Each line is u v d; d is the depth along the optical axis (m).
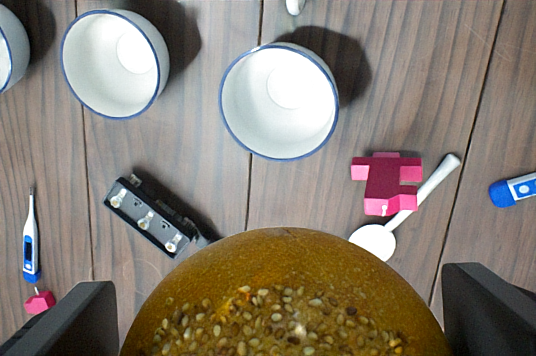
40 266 0.620
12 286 0.649
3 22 0.452
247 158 0.478
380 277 0.102
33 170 0.568
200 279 0.100
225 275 0.098
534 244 0.423
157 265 0.560
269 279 0.096
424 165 0.428
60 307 0.096
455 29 0.384
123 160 0.524
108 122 0.513
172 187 0.517
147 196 0.500
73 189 0.559
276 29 0.427
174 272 0.108
